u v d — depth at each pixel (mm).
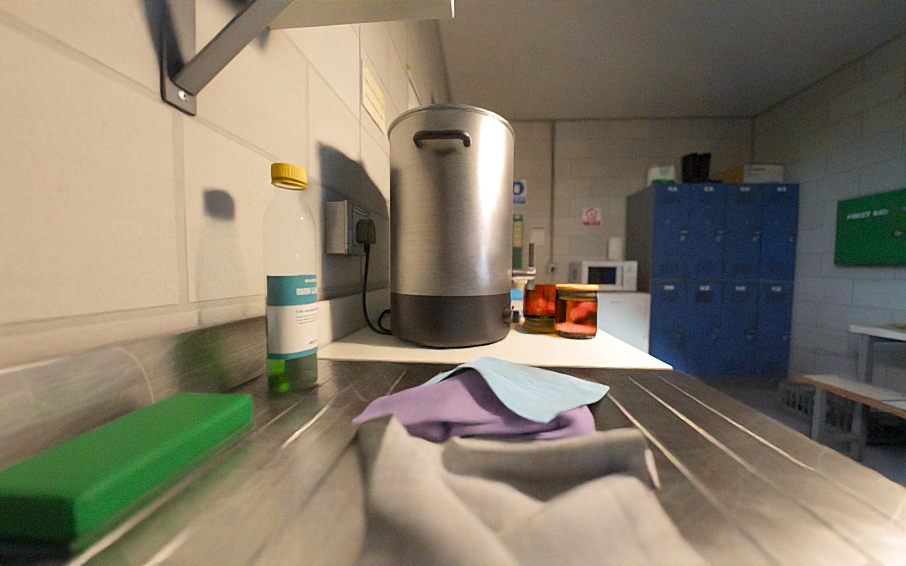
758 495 161
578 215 2741
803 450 202
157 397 231
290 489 166
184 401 211
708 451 202
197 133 276
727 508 151
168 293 252
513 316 497
